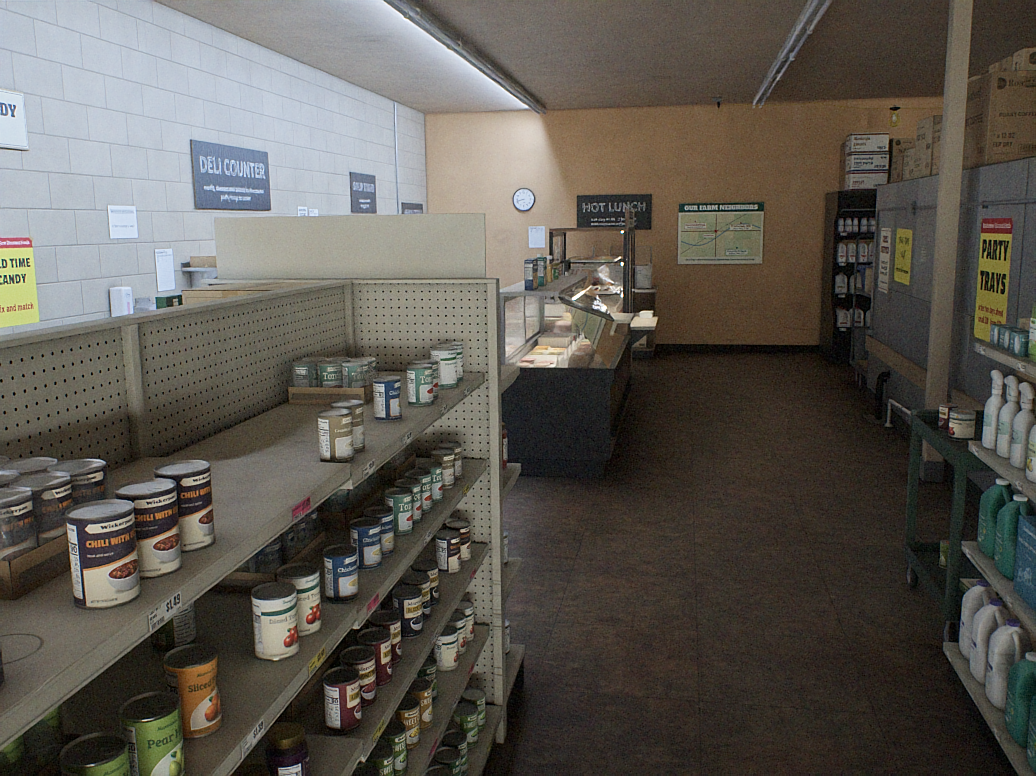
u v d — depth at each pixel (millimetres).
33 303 5150
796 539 5163
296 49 8031
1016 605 2919
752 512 5651
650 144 12335
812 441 7443
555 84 10246
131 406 1814
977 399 5695
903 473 6474
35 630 1048
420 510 2381
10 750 1137
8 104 4917
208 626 1726
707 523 5456
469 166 12785
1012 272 5127
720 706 3396
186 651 1382
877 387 8155
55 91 5303
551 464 6474
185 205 6703
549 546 5101
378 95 10857
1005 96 5728
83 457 1683
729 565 4786
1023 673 2853
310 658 1596
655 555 4943
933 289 6128
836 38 7849
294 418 2288
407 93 10799
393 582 2052
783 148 12065
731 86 10569
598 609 4262
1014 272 5082
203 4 6370
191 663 1343
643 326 8631
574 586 4535
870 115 11825
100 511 1118
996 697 3074
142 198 6171
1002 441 3182
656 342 12759
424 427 2278
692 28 7368
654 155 12350
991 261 5474
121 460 1798
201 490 1296
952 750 3097
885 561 4814
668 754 3094
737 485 6232
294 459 1885
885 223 8395
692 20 7075
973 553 3368
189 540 1293
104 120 5754
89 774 1087
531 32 7443
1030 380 3194
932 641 3897
